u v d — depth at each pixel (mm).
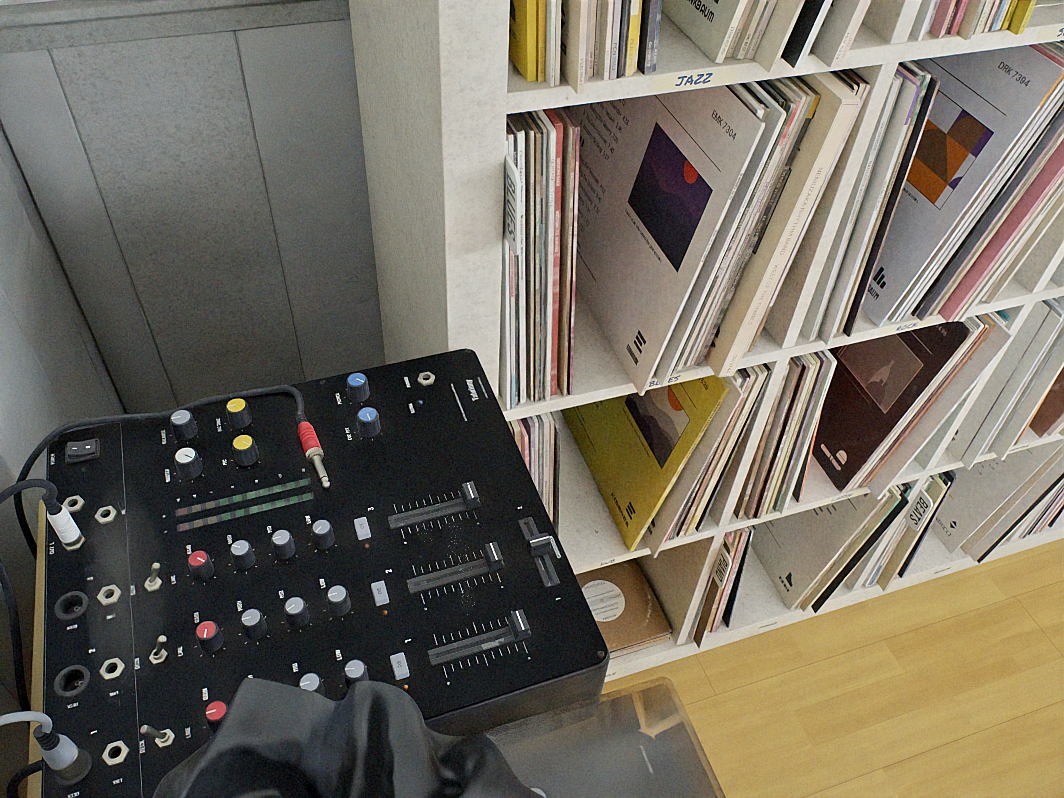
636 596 1522
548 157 700
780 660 1542
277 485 665
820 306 956
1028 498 1531
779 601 1566
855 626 1595
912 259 972
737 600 1564
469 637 587
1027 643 1588
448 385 744
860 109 780
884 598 1638
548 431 954
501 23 601
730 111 753
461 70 616
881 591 1627
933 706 1497
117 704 545
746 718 1468
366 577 614
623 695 1485
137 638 575
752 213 823
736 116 746
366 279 1337
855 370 1261
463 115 642
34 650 665
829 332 980
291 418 711
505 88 637
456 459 690
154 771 519
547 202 732
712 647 1548
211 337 1318
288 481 668
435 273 789
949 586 1662
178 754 526
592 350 970
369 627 588
